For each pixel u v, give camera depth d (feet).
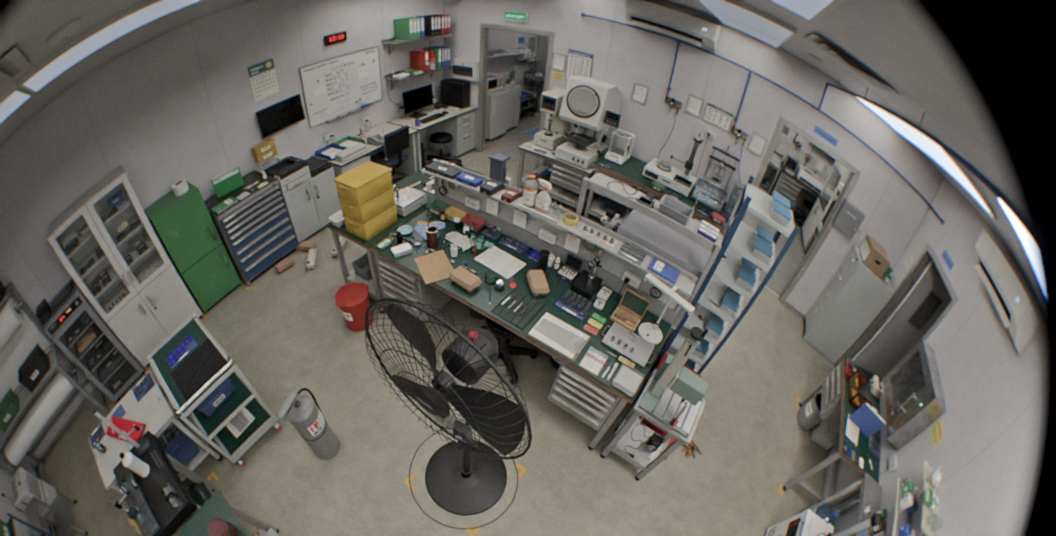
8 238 4.396
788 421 9.246
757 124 8.601
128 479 5.248
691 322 8.517
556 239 8.487
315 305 11.583
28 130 3.367
